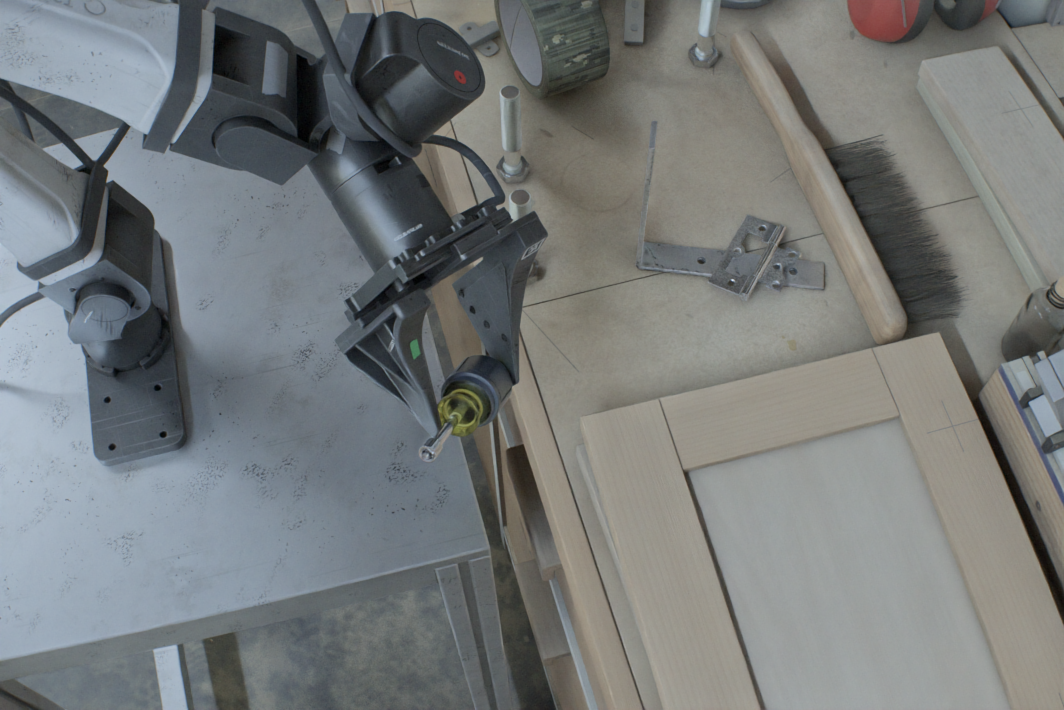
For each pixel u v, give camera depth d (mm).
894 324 834
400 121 641
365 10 1653
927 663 713
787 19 1040
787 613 734
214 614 753
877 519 764
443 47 639
